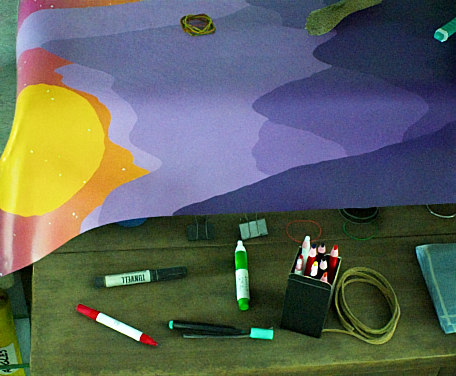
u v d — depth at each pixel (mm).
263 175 1103
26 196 1044
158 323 1242
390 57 1123
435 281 1291
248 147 1071
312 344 1224
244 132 1058
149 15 1169
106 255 1322
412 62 1117
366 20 1177
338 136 1072
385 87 1073
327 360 1207
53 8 1165
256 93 1058
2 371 1568
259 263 1319
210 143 1063
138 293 1276
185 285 1288
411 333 1240
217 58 1109
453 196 1158
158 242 1342
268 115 1053
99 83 1062
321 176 1112
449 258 1315
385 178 1124
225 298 1274
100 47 1118
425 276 1303
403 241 1356
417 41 1150
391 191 1142
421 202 1162
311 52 1124
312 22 1134
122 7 1180
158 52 1115
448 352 1219
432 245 1334
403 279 1305
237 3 1193
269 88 1065
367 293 1286
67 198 1075
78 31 1138
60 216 1076
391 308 1265
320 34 1147
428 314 1263
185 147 1063
